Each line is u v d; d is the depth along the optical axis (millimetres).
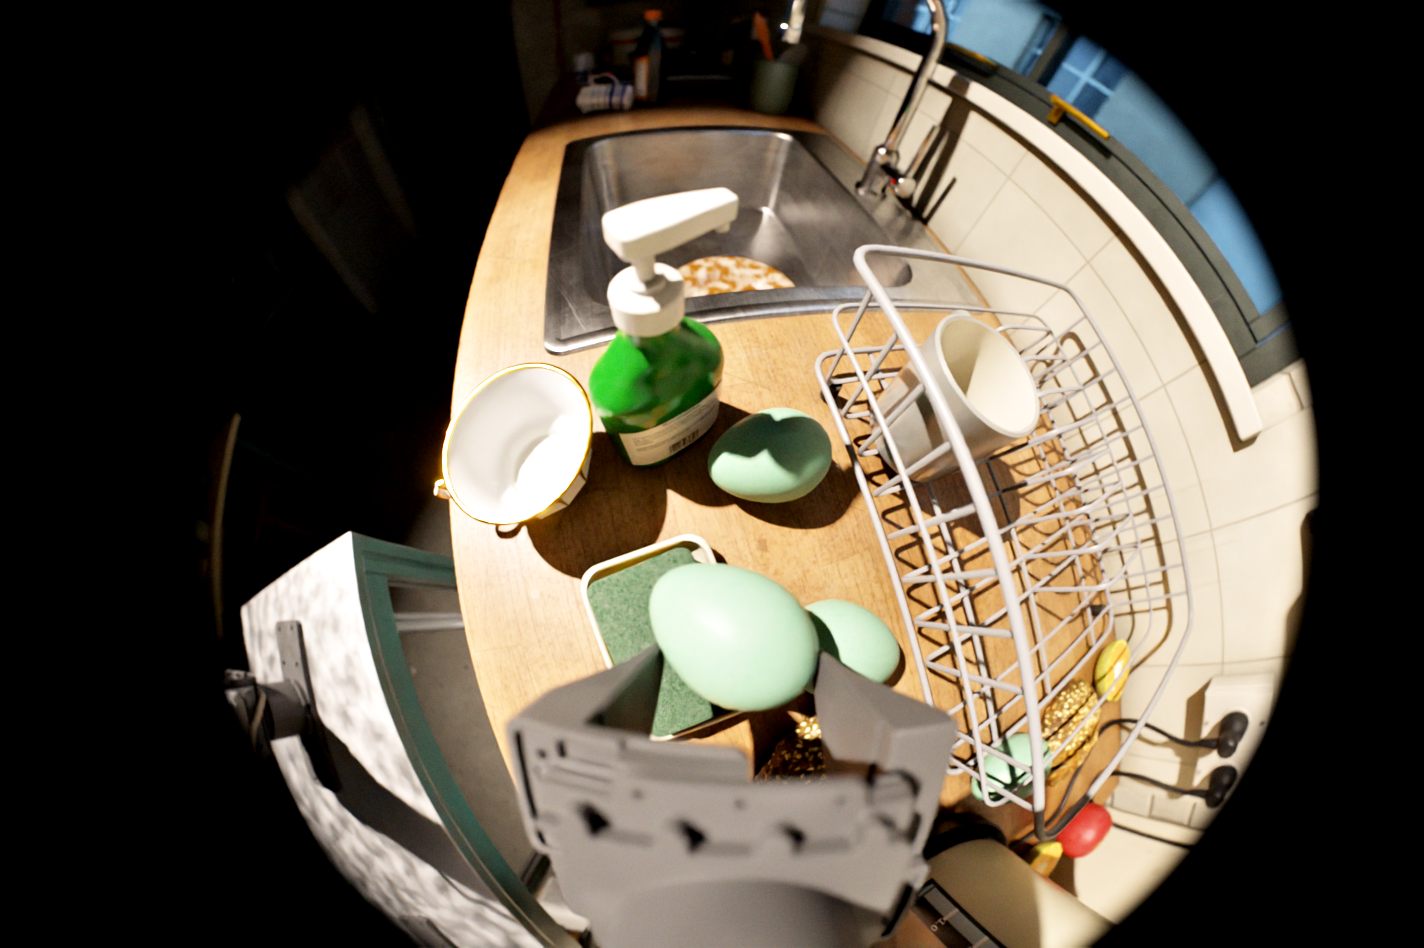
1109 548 220
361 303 1010
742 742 196
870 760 77
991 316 364
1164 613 200
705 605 125
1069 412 304
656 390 161
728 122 445
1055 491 275
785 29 156
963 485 277
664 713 164
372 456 972
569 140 373
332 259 671
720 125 427
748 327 286
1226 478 127
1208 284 121
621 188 476
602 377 156
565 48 692
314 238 498
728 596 128
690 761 61
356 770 129
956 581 251
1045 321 298
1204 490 153
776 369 277
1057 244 239
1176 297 131
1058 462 313
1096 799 200
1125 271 178
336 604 178
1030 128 174
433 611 890
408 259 1277
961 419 161
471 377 234
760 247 558
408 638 834
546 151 356
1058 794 202
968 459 132
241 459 667
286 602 152
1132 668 234
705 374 174
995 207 290
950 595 247
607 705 80
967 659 234
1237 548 116
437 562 349
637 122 413
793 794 52
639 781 51
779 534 240
